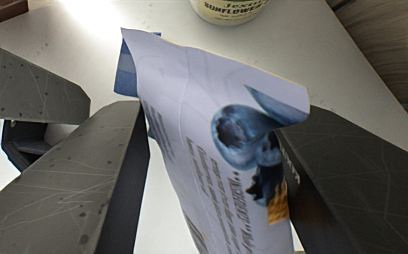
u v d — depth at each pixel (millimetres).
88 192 58
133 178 74
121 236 59
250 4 286
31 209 56
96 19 441
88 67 418
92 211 53
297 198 62
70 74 424
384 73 348
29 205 57
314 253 57
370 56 359
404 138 281
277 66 334
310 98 313
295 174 61
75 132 82
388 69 340
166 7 407
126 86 379
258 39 350
